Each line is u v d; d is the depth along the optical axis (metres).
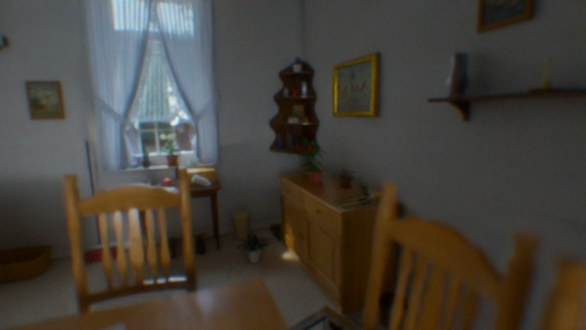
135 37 2.677
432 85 1.699
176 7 2.802
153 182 2.837
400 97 1.952
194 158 3.099
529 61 1.212
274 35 3.220
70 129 2.690
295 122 3.186
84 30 2.609
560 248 1.154
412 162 1.894
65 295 2.213
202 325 0.834
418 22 1.757
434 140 1.716
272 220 3.543
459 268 0.686
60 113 2.622
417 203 1.878
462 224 1.577
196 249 2.900
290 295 2.205
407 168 1.940
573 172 1.098
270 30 3.197
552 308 0.431
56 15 2.519
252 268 2.603
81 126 2.717
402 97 1.935
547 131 1.171
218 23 3.000
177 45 2.869
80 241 1.143
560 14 1.095
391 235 0.902
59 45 2.561
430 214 1.783
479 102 1.437
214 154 3.163
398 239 0.881
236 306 0.918
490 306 1.453
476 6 1.409
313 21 3.059
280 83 3.328
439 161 1.693
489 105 1.391
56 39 2.546
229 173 3.282
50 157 2.667
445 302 1.718
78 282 1.134
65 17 2.544
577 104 1.070
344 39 2.535
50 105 2.594
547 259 1.201
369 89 2.210
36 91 2.542
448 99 1.422
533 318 1.264
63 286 2.333
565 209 1.130
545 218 1.199
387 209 0.908
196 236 3.070
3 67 2.444
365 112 2.264
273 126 3.359
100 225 1.180
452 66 1.434
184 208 1.239
